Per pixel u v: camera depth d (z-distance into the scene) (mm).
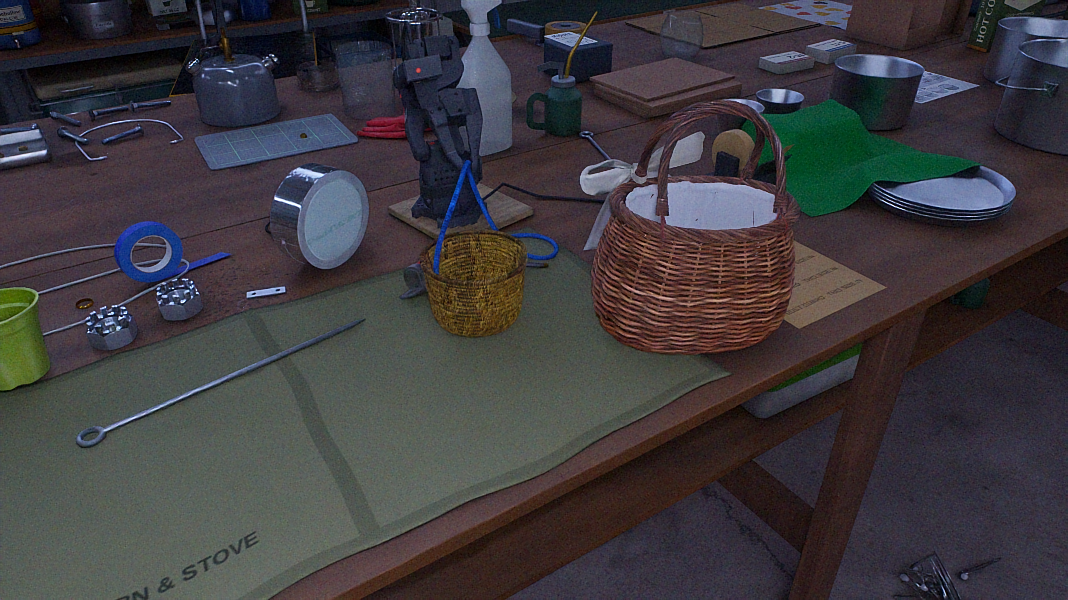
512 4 4436
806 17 2248
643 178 843
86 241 1101
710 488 1840
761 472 1545
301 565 627
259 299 969
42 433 761
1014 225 1133
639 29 2140
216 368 847
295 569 623
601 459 729
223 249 1079
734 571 1640
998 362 2253
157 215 1170
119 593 605
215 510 676
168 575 617
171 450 737
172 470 714
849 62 1538
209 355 868
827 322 922
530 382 826
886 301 960
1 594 604
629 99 1553
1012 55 1656
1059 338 2354
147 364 853
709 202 892
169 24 3129
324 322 924
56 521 667
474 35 1273
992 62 1712
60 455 735
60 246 1088
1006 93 1429
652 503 1453
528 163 1336
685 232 763
